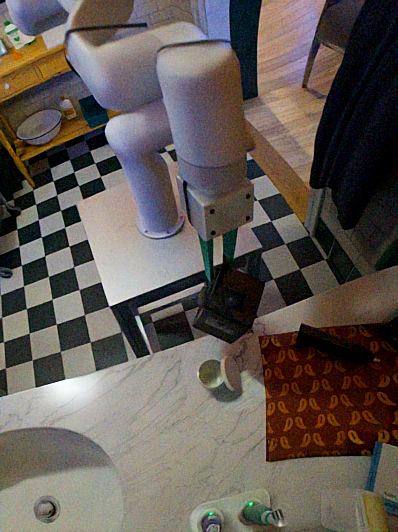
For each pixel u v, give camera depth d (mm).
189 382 587
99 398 658
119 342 1610
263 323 559
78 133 2115
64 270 1950
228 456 497
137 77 279
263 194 1539
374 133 623
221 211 331
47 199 2283
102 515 692
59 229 2106
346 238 1039
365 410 401
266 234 1452
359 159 686
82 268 1897
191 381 586
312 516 383
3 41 1830
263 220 1487
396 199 766
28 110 2282
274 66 1861
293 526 390
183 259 762
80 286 1852
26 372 1776
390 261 717
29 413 713
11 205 2426
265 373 520
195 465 519
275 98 1741
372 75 589
